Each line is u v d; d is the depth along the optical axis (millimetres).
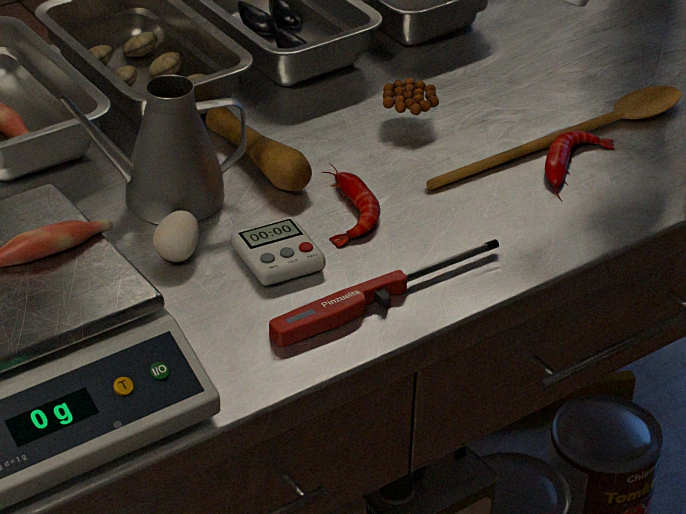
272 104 1811
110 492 1326
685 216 1647
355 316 1495
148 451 1347
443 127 1778
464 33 1957
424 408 1584
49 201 1487
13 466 1276
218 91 1756
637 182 1696
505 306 1526
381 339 1474
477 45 1933
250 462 1464
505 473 2090
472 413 1640
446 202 1658
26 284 1383
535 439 2360
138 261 1564
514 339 1616
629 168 1718
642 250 1618
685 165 1725
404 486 1824
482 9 1941
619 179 1700
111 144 1590
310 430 1493
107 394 1332
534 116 1801
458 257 1559
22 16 3812
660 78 1877
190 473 1374
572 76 1877
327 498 1565
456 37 1948
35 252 1401
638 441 2145
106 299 1369
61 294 1373
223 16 1842
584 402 2207
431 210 1646
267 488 1499
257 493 1494
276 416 1405
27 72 1804
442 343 1496
